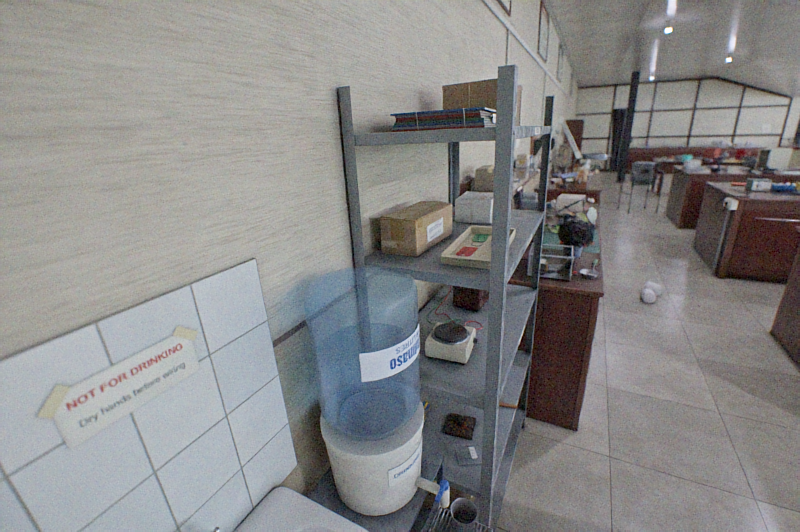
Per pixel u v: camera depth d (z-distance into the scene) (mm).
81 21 453
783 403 2070
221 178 667
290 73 785
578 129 8381
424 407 1521
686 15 4558
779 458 1730
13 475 437
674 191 6140
